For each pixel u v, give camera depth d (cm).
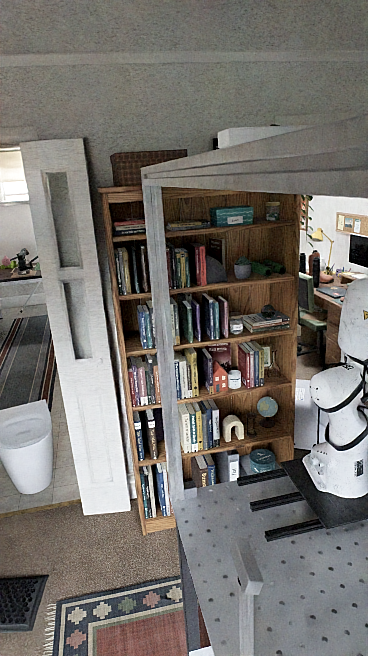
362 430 117.1
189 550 112.3
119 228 182.7
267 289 233.1
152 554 219.6
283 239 209.3
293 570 104.5
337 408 112.7
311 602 96.3
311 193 26.7
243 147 36.6
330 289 392.5
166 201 207.1
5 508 257.4
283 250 211.0
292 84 205.8
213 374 213.5
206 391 218.0
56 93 186.1
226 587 101.3
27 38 177.3
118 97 191.8
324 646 86.9
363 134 21.0
